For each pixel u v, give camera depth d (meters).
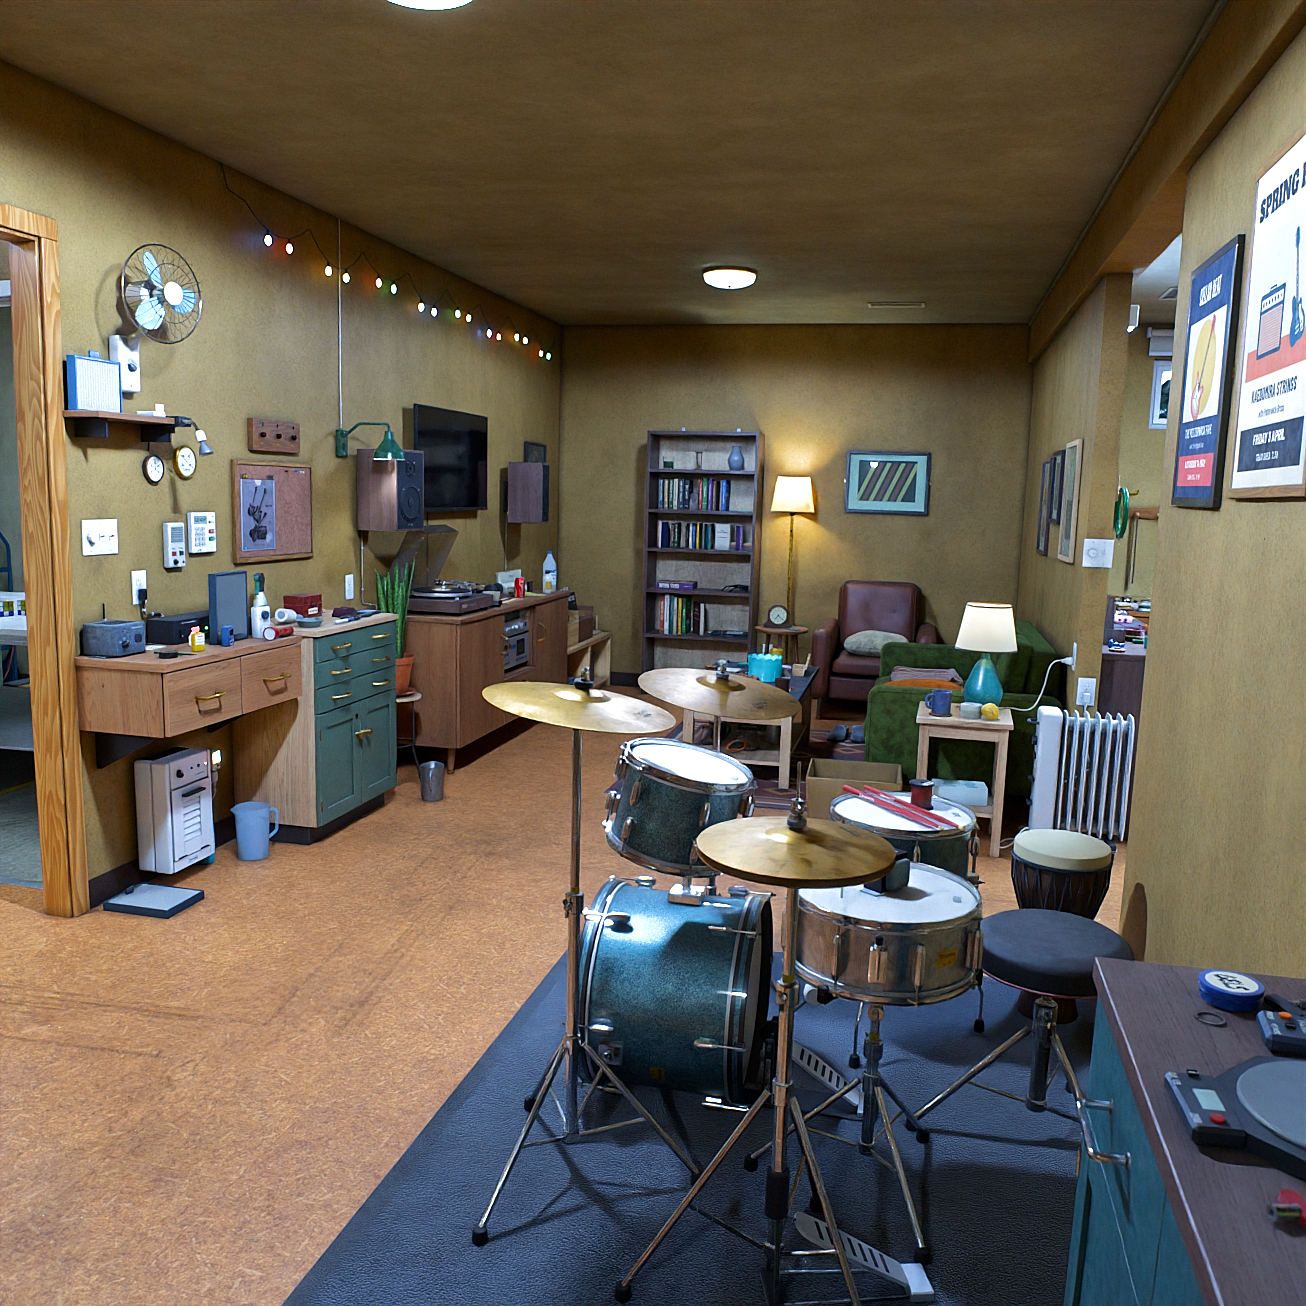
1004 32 2.740
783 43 2.861
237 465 4.271
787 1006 1.854
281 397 4.556
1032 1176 2.321
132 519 3.732
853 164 3.897
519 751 6.052
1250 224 2.353
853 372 7.508
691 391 7.785
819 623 7.803
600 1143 2.407
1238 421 2.315
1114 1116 1.233
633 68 3.065
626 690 8.013
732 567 7.875
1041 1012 2.392
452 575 6.359
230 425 4.232
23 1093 2.524
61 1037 2.789
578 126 3.574
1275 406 2.069
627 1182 2.271
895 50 2.881
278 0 2.666
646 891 2.638
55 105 3.265
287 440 4.576
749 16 2.703
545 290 6.562
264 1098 2.549
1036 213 4.464
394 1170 2.284
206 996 3.049
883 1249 2.082
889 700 4.887
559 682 6.905
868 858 1.754
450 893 3.898
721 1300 1.937
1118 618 5.868
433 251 5.544
